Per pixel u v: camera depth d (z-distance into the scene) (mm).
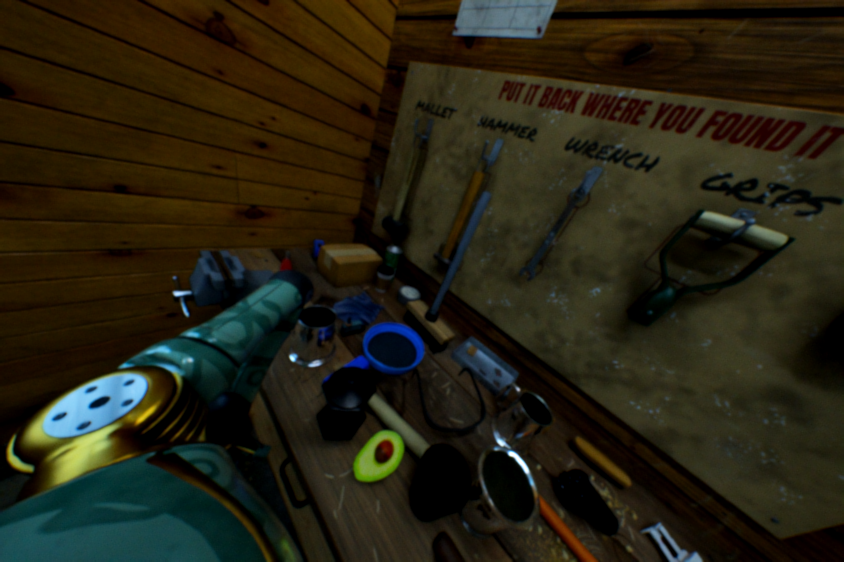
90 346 710
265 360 367
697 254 433
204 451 168
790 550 436
